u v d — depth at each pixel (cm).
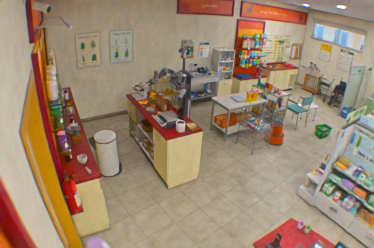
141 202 342.4
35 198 84.5
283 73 770.7
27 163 86.9
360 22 632.3
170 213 328.4
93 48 481.1
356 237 279.3
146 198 350.4
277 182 397.6
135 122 478.0
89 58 485.9
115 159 380.0
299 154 476.7
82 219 265.0
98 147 358.5
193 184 385.2
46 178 196.8
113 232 289.7
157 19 529.2
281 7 711.6
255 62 718.1
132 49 529.6
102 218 281.1
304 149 494.6
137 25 511.3
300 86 897.0
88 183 249.3
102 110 556.2
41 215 86.1
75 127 298.6
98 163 380.1
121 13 479.9
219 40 645.7
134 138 494.8
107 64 515.1
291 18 754.8
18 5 117.0
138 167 413.4
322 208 328.9
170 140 331.7
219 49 639.9
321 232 299.6
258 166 435.9
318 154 479.3
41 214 86.8
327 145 513.9
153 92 470.5
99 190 261.2
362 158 299.2
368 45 630.0
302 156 470.6
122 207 330.0
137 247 273.9
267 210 340.4
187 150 357.3
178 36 577.1
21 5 129.9
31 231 62.3
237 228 310.1
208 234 299.9
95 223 278.4
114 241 277.5
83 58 478.7
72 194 224.1
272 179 404.4
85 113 535.6
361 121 296.1
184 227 308.2
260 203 353.2
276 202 355.3
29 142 184.3
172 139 332.9
